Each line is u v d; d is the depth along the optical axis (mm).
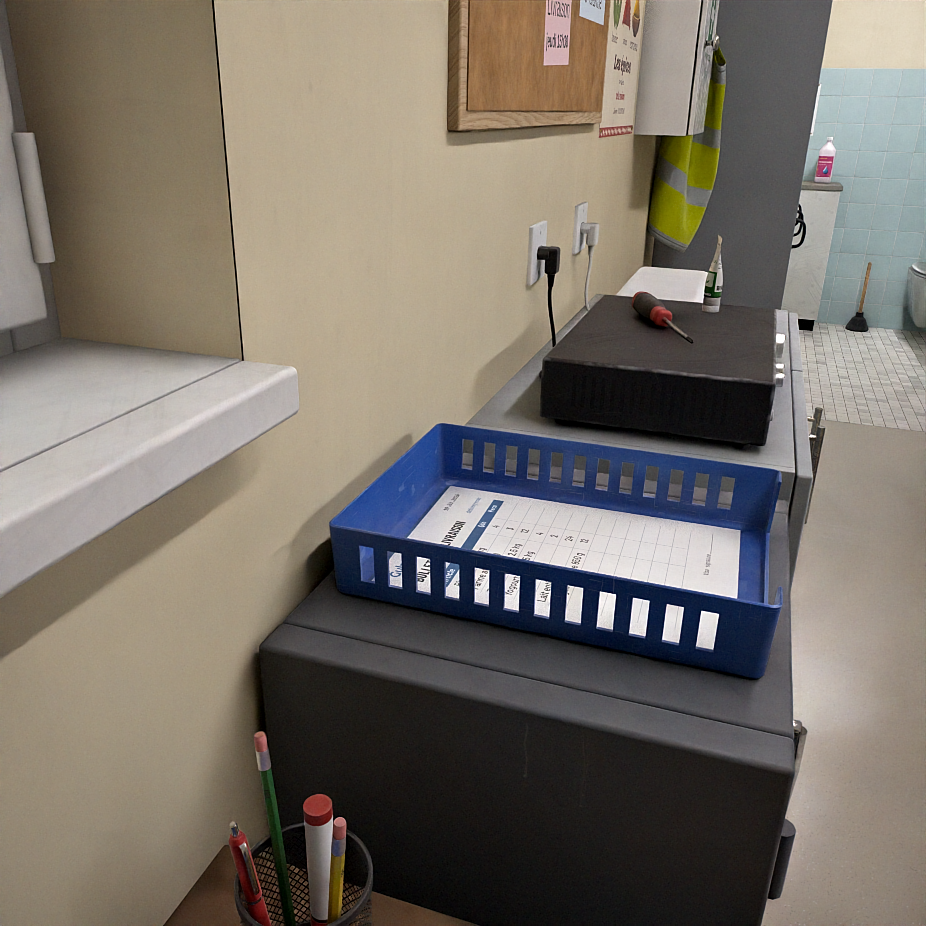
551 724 567
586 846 596
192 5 496
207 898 601
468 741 596
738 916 574
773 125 2507
